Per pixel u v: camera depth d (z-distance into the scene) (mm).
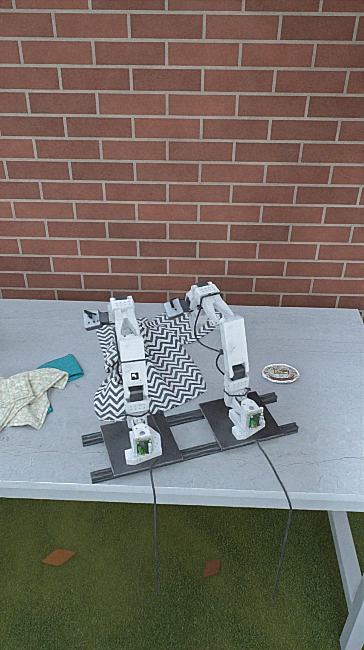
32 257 1896
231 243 1844
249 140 1644
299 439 1319
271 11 1448
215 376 1507
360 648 1607
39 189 1752
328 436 1328
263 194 1741
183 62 1525
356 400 1432
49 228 1830
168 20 1466
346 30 1469
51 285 1960
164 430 1304
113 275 1929
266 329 1689
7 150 1682
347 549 1701
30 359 1562
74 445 1299
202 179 1718
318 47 1494
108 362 1495
